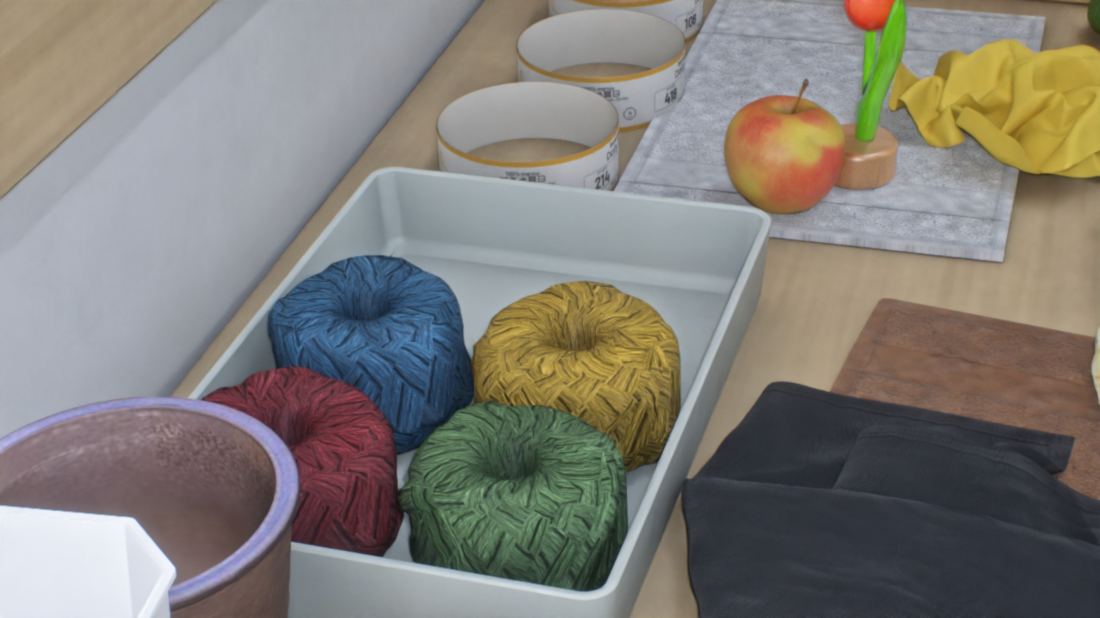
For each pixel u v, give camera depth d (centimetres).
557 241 93.7
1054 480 76.7
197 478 68.6
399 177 94.8
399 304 81.3
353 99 105.4
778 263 94.5
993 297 91.1
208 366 88.4
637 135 106.9
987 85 103.7
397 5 110.3
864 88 98.4
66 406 78.6
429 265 94.7
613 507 70.4
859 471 75.7
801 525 72.1
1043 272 92.9
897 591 68.9
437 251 95.6
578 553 69.9
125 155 80.9
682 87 109.3
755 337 88.9
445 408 80.7
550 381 76.0
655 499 72.0
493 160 97.5
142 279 83.8
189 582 59.5
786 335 88.9
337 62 102.5
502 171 97.7
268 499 66.0
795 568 70.7
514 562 68.9
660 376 77.5
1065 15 118.7
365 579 69.5
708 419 81.9
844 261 94.4
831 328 89.3
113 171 80.1
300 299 81.8
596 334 79.6
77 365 79.1
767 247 89.6
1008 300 90.8
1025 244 95.2
